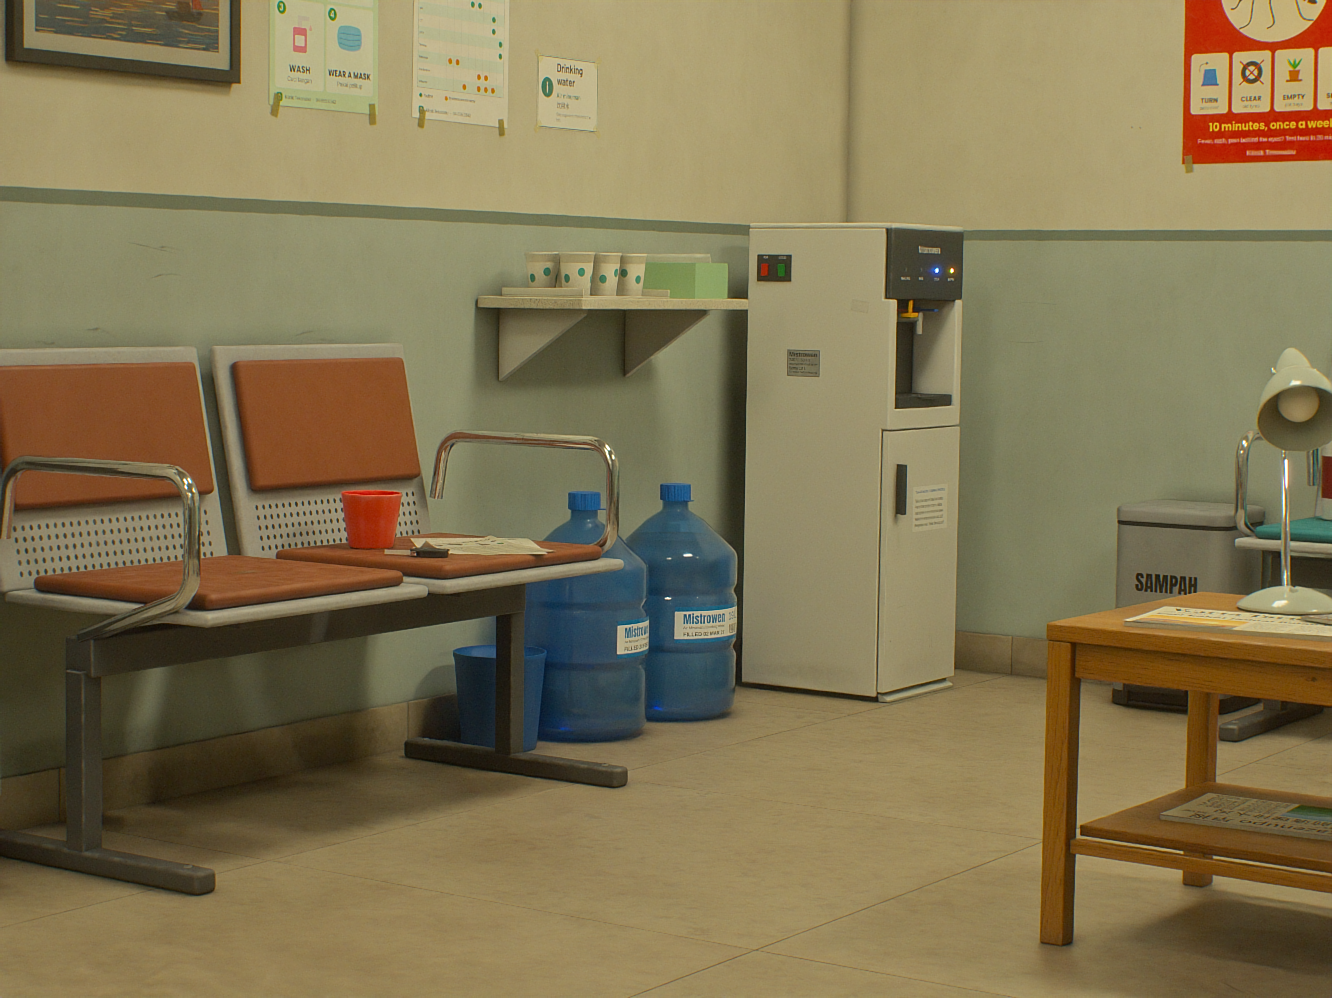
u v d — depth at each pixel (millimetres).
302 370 4650
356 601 4065
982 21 6104
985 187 6126
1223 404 5822
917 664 5812
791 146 6115
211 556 4424
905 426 5703
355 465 4728
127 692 4443
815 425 5747
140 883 3876
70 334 4289
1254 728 5326
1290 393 3699
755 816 4452
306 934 3599
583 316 5122
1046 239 6044
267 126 4647
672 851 4166
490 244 5197
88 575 4059
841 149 6305
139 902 3769
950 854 4172
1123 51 5908
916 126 6220
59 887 3854
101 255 4336
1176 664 3475
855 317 5673
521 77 5248
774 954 3529
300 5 4699
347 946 3537
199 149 4510
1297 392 3695
